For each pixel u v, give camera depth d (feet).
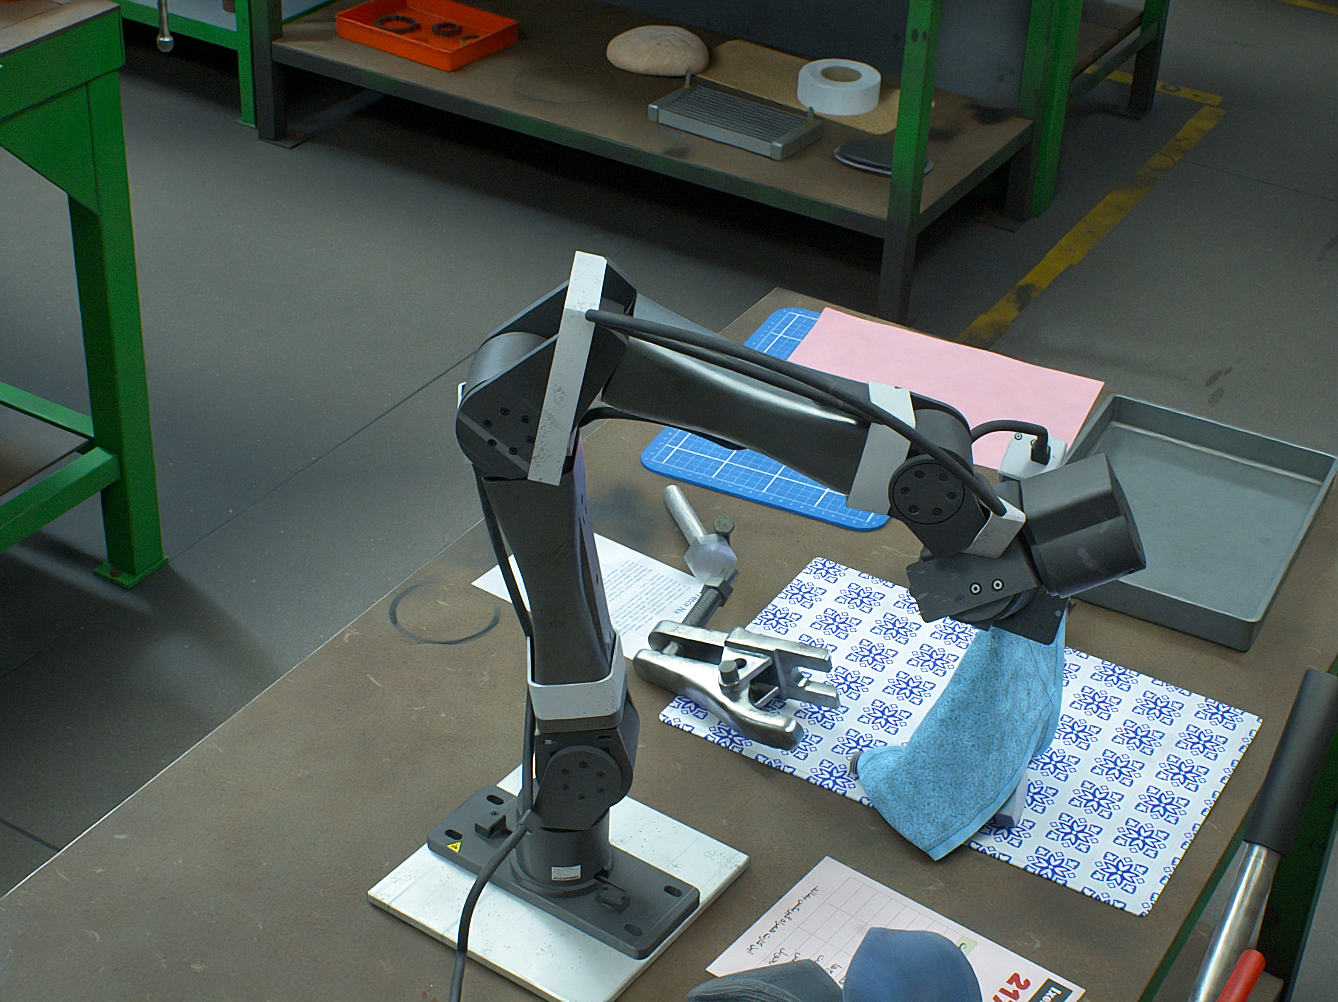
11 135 8.886
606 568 6.130
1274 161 15.434
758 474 6.564
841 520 6.374
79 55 9.047
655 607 5.984
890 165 13.059
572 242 13.801
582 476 4.475
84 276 9.722
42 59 8.869
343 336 12.636
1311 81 16.776
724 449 6.675
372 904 4.960
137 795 5.232
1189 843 5.257
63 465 11.337
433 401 12.065
